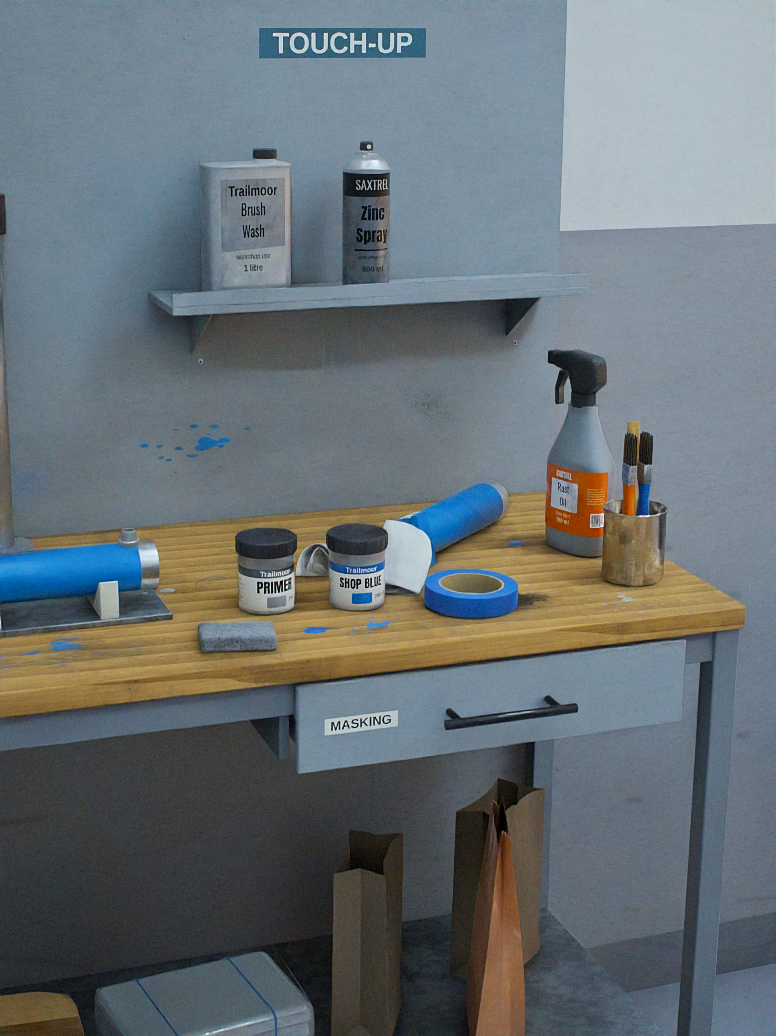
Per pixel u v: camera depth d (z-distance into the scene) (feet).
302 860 9.387
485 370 8.985
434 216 8.687
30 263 8.093
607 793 9.927
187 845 9.140
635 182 9.045
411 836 9.573
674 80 8.975
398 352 8.804
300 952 9.277
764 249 9.392
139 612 7.343
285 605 7.423
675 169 9.101
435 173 8.633
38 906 8.948
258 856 9.294
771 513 9.824
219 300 7.956
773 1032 9.923
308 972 9.089
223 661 6.902
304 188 8.434
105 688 6.704
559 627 7.307
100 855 8.991
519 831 8.988
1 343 7.919
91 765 8.852
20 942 8.964
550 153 8.807
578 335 9.154
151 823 9.041
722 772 7.808
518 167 8.769
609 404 9.315
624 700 7.510
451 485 9.083
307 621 7.342
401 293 8.237
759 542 9.845
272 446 8.707
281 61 8.244
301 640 7.130
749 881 10.422
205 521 8.677
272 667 6.913
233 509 8.722
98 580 7.266
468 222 8.754
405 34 8.407
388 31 8.376
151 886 9.131
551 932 9.499
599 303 9.148
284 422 8.697
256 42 8.183
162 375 8.433
